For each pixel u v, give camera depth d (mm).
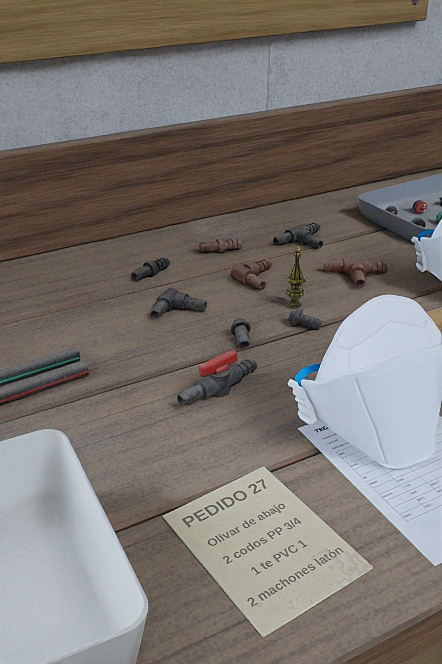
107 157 955
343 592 509
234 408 688
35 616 490
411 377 603
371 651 478
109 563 488
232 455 631
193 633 482
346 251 979
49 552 536
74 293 881
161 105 1005
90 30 892
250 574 521
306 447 640
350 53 1114
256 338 793
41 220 952
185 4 934
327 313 839
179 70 994
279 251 980
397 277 915
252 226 1051
